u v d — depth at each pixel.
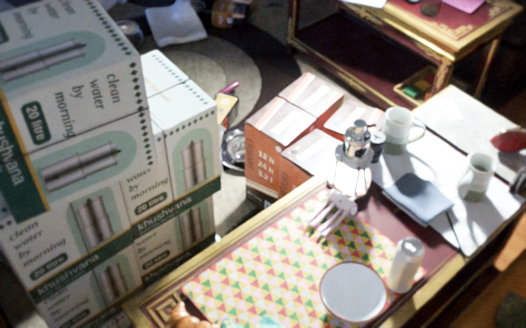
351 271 1.351
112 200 1.265
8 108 0.891
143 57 1.444
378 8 2.382
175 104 1.319
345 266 1.344
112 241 1.348
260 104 2.765
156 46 3.080
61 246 1.231
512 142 1.672
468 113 1.840
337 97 2.137
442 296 1.920
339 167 1.632
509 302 1.532
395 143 1.652
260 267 1.402
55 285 1.290
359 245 1.458
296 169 1.890
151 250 1.585
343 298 1.337
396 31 2.381
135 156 1.127
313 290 1.361
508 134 1.659
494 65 2.690
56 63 0.951
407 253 1.259
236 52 3.063
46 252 1.207
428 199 1.554
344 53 2.902
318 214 1.526
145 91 1.035
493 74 2.719
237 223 2.251
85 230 1.258
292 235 1.474
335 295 1.337
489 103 2.835
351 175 1.611
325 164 1.860
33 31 1.019
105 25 1.038
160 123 1.270
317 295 1.351
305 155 1.902
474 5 2.337
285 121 2.031
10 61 0.952
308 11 3.384
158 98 1.331
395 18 2.333
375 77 2.769
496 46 2.488
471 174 1.499
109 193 1.245
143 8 3.352
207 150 1.403
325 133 2.040
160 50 3.055
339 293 1.344
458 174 1.648
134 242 1.415
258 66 2.981
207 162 1.432
